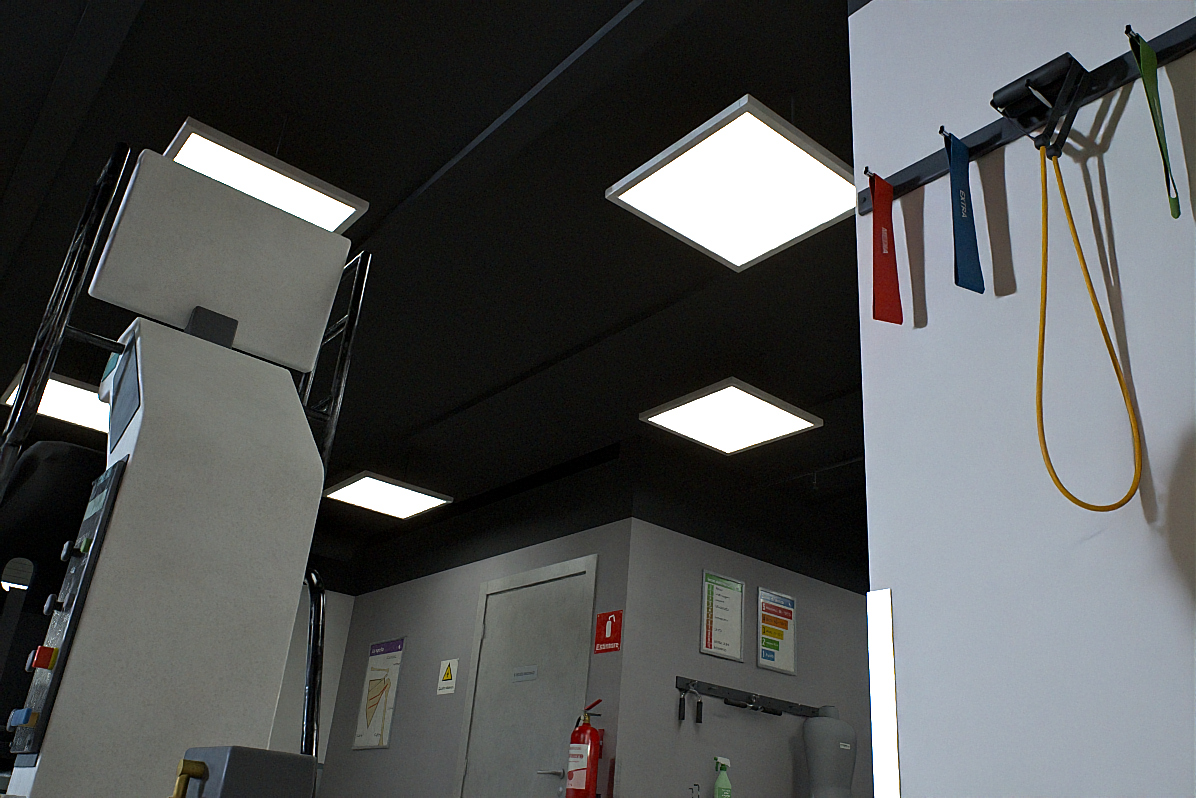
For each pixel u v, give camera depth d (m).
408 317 4.415
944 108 1.741
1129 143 1.430
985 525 1.411
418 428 5.604
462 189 3.439
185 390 1.840
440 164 3.385
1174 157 1.367
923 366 1.591
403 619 6.878
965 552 1.422
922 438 1.546
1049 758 1.235
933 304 1.617
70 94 3.153
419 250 3.898
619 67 2.838
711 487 5.683
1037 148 1.470
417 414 5.434
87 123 3.345
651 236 3.673
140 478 1.626
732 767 5.169
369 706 6.839
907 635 1.452
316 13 2.801
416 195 3.509
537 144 3.244
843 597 6.163
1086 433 1.336
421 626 6.642
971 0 1.776
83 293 4.470
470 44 2.860
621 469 5.439
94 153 3.496
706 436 4.665
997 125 1.619
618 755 4.728
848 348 4.331
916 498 1.518
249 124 3.276
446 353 4.713
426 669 6.401
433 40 2.858
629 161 3.284
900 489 1.547
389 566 7.328
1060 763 1.222
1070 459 1.342
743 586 5.599
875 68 1.921
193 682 1.588
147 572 1.592
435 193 3.474
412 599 6.870
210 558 1.661
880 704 1.447
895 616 1.479
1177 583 1.184
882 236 1.689
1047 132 1.465
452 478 6.361
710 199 2.984
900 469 1.560
